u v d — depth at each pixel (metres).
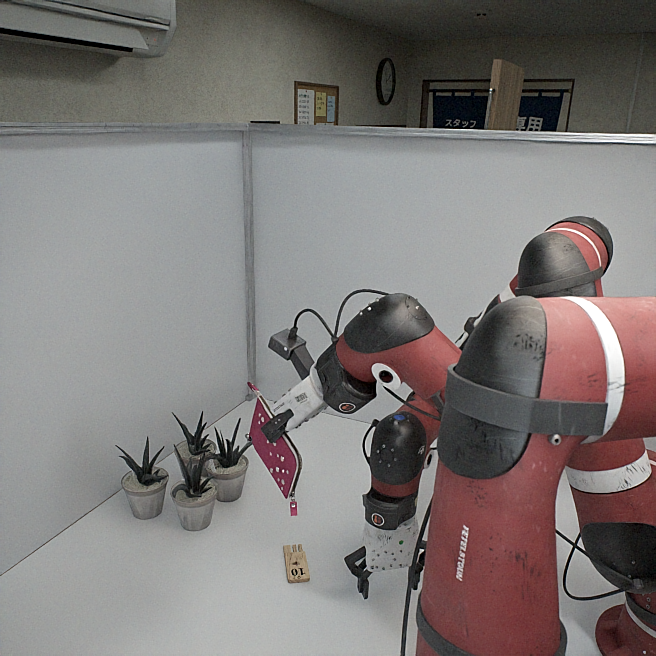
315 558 1.300
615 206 1.424
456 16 3.252
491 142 1.497
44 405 1.267
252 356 1.965
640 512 0.808
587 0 2.763
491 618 0.406
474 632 0.413
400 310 0.797
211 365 1.796
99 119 1.954
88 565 1.267
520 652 0.408
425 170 1.583
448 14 3.194
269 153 1.756
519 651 0.408
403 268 1.685
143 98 2.109
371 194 1.663
